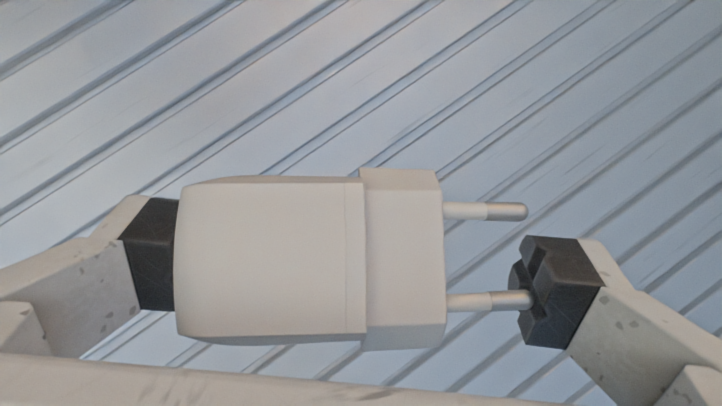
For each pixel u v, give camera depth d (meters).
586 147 0.438
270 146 0.389
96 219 0.372
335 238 0.073
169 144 0.375
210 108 0.378
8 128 0.355
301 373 0.408
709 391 0.061
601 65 0.438
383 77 0.400
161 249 0.080
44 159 0.360
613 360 0.080
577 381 0.456
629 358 0.077
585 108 0.435
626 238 0.453
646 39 0.440
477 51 0.413
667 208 0.458
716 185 0.480
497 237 0.430
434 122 0.424
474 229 0.426
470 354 0.435
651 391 0.075
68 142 0.362
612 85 0.438
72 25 0.360
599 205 0.446
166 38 0.371
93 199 0.369
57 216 0.365
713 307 0.476
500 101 0.420
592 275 0.082
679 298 0.469
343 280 0.072
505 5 0.414
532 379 0.455
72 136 0.363
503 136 0.425
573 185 0.440
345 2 0.391
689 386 0.063
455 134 0.415
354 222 0.073
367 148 0.403
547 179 0.434
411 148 0.410
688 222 0.464
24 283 0.066
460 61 0.411
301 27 0.397
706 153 0.461
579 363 0.087
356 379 0.417
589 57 0.432
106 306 0.080
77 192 0.366
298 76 0.388
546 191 0.435
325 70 0.403
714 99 0.458
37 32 0.353
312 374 0.410
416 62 0.404
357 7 0.392
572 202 0.440
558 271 0.082
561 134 0.433
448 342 0.432
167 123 0.373
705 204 0.465
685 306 0.482
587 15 0.441
